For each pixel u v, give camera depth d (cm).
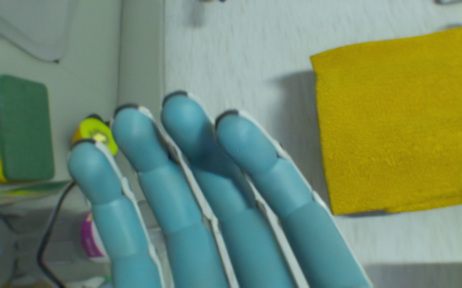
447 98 40.6
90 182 12.1
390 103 42.0
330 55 46.2
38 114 36.9
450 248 41.9
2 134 32.3
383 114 41.9
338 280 10.1
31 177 34.7
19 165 33.5
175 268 12.9
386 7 53.1
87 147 12.0
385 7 53.1
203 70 58.5
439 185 38.5
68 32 47.9
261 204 13.8
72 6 49.4
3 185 35.0
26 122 35.2
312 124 51.3
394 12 52.5
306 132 51.2
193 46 60.4
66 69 47.3
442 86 40.7
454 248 41.8
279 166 11.8
